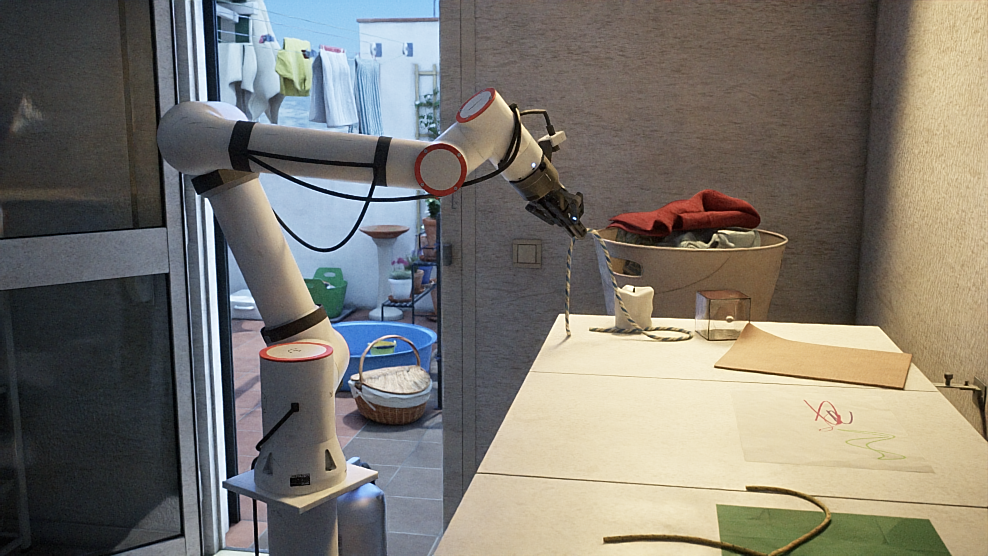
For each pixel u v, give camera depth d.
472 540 0.927
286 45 5.006
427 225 4.792
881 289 2.356
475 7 2.697
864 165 2.590
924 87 2.021
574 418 1.288
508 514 0.986
